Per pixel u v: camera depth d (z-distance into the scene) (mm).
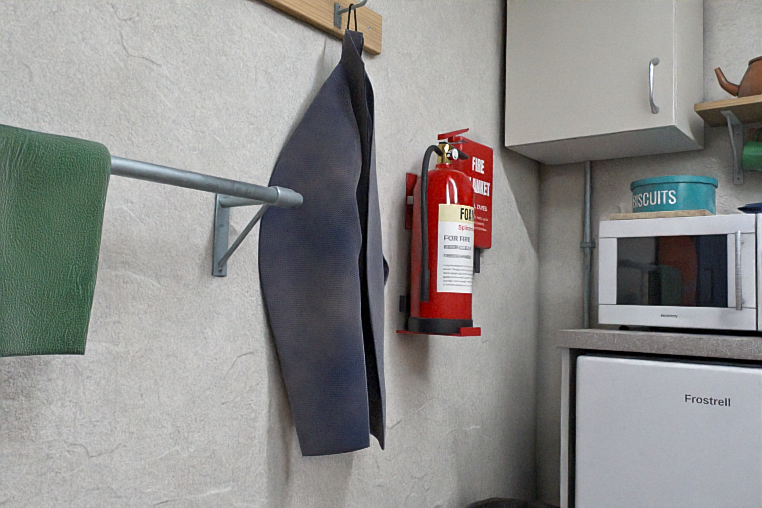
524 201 2196
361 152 1368
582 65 1900
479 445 1935
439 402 1778
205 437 1190
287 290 1307
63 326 818
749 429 1316
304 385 1269
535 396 2228
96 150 855
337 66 1382
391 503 1606
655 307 1602
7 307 756
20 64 955
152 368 1110
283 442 1336
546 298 2244
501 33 2097
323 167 1322
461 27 1908
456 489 1834
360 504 1516
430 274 1555
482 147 1906
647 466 1424
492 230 2024
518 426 2128
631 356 1525
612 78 1845
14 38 949
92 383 1028
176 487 1141
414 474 1682
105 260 1049
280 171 1328
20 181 786
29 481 952
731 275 1509
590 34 1893
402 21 1684
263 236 1300
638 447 1438
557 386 2197
